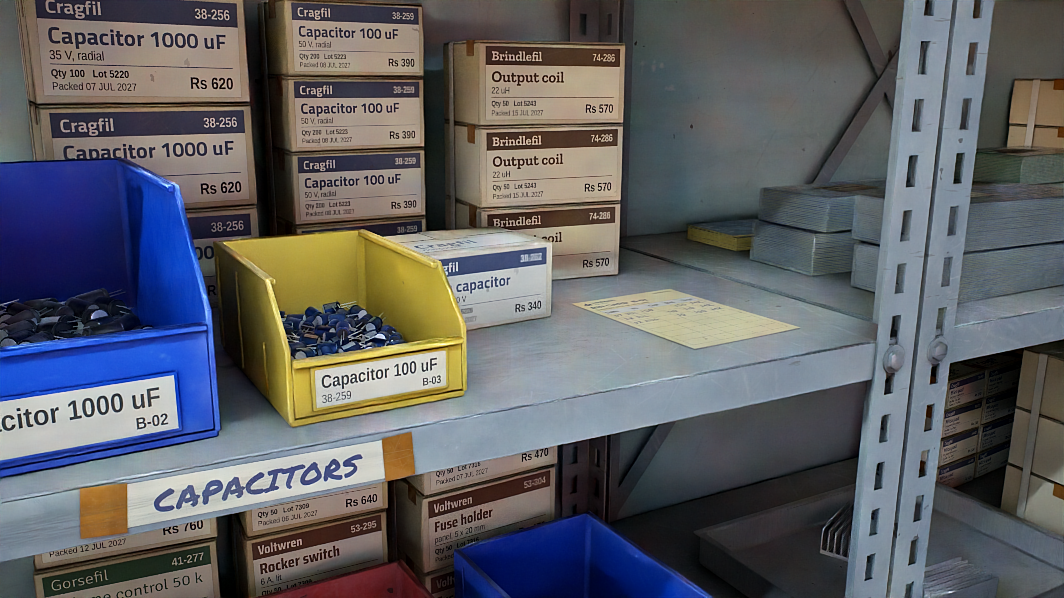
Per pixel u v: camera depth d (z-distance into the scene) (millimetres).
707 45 1085
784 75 1150
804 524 1130
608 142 829
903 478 709
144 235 597
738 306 755
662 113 1075
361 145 776
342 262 656
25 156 777
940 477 1229
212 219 720
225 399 535
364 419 506
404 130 792
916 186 645
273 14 748
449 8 925
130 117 675
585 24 1002
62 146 656
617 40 968
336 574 849
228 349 608
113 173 639
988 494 1236
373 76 787
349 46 753
